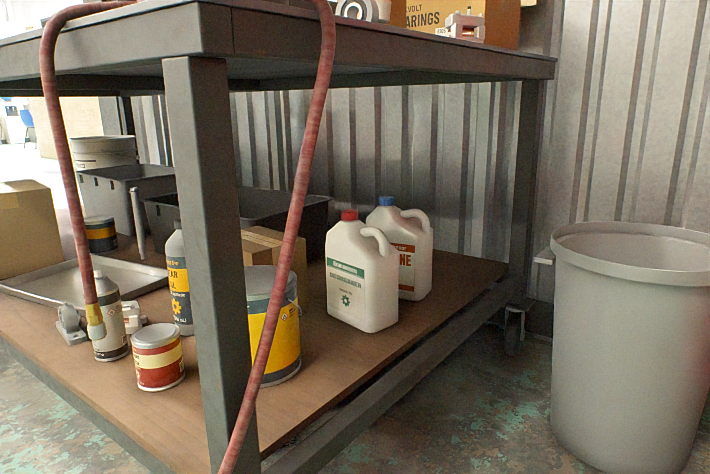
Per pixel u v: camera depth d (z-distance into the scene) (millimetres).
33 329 1171
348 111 2026
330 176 2182
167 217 1636
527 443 1212
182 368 942
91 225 1712
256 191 1879
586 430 1117
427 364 1047
